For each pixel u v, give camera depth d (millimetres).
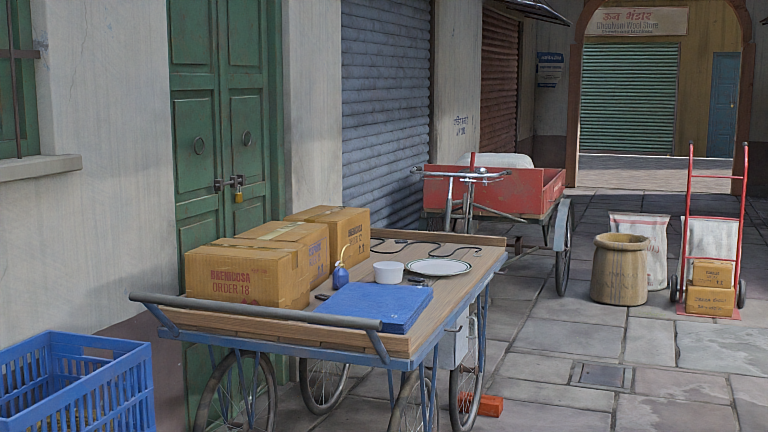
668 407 3718
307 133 3970
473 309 3340
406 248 3566
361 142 4871
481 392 3623
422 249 3532
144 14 2658
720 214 8993
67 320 2392
